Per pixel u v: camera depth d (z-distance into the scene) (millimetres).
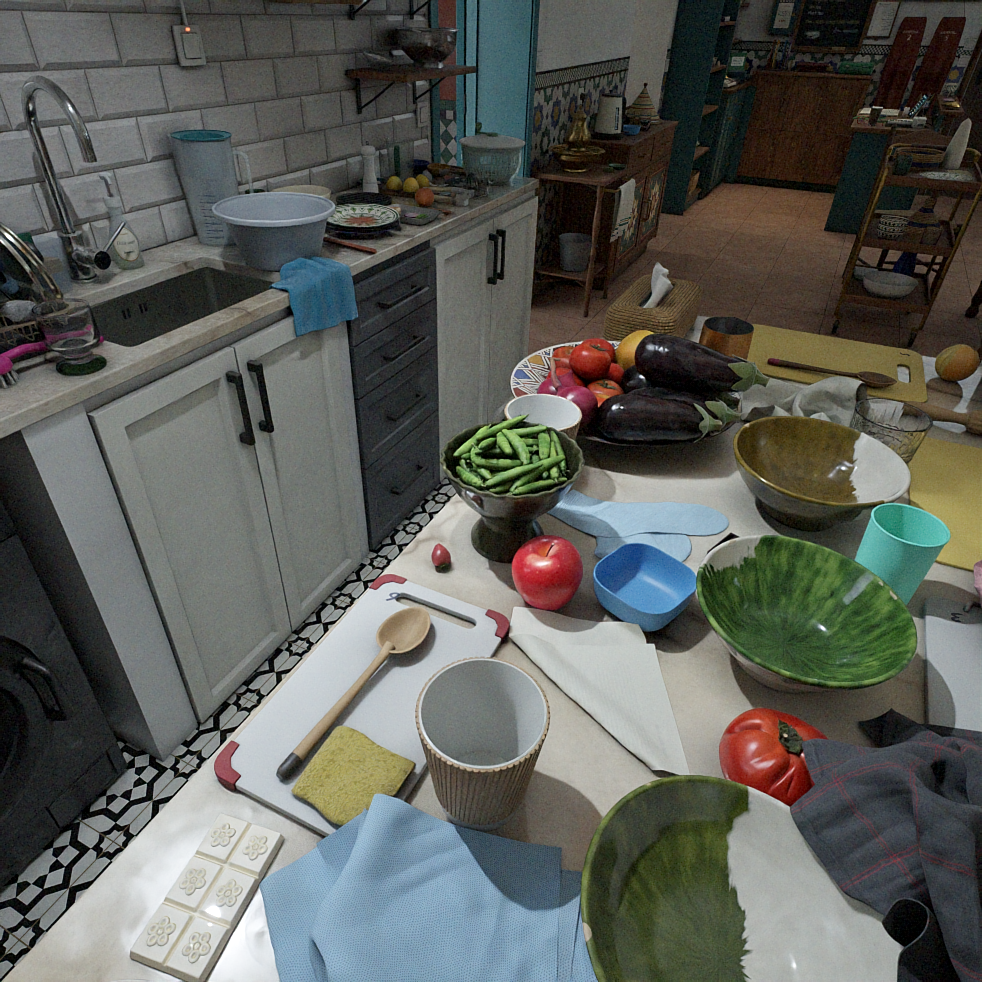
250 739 609
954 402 1195
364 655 689
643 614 701
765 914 491
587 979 466
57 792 1435
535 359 1192
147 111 1679
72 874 1427
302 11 2024
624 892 484
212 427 1468
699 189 6458
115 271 1629
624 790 589
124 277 1597
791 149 6797
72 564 1282
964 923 403
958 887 409
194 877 515
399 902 491
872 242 3601
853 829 467
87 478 1232
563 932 493
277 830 553
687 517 902
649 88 5574
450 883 511
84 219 1612
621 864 491
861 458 923
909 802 451
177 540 1470
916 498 949
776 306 4251
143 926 497
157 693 1548
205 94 1805
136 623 1432
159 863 532
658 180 4686
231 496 1582
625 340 1167
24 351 1171
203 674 1653
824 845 475
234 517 1611
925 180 3378
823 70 6498
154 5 1625
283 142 2095
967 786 487
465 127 3903
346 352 1826
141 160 1698
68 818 1485
